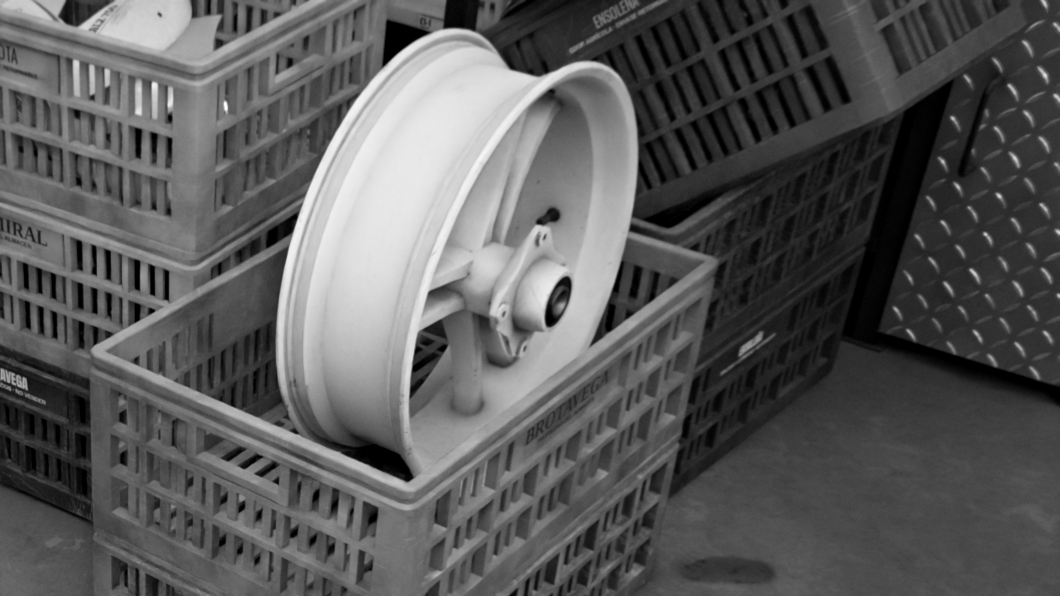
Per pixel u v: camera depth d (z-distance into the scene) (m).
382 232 1.741
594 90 1.859
